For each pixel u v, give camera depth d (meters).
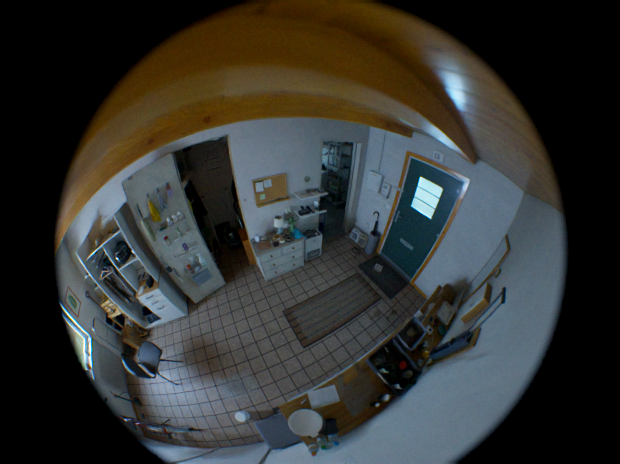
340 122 1.863
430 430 0.184
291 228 2.546
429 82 0.154
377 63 0.129
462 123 0.308
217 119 0.667
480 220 1.191
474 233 1.322
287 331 2.031
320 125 1.778
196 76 0.066
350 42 0.087
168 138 0.545
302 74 0.137
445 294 1.725
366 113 1.066
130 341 1.073
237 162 1.600
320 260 3.037
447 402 0.276
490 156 0.479
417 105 0.228
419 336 1.074
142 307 1.677
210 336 1.833
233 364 1.595
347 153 3.783
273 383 1.479
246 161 1.653
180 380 1.193
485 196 1.023
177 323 1.858
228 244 3.035
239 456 0.405
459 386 0.305
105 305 0.870
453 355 0.598
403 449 0.165
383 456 0.180
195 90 0.103
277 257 2.430
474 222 1.283
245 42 0.054
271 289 2.536
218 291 2.428
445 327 1.137
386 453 0.193
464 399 0.199
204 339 1.778
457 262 1.669
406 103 0.215
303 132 1.751
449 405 0.246
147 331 1.559
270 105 0.774
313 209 2.539
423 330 1.061
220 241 3.236
